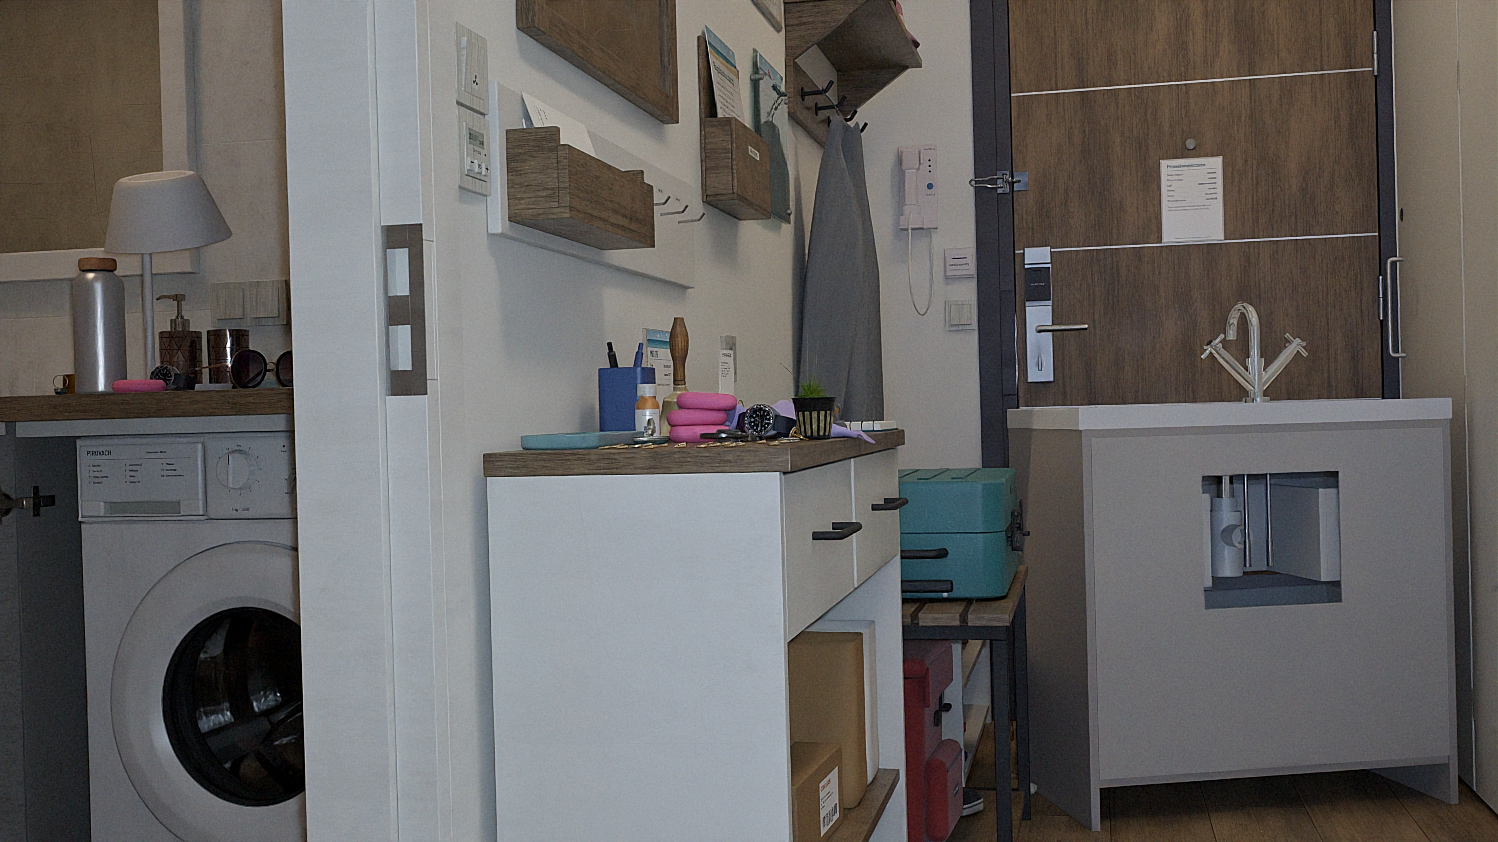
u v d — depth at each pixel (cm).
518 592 152.2
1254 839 284.7
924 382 401.4
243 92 267.8
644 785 149.6
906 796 235.6
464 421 149.5
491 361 159.1
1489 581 294.1
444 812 142.7
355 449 141.6
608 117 200.3
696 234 244.0
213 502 222.8
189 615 221.4
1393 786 320.3
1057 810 308.7
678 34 236.1
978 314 396.9
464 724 147.7
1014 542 256.5
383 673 141.3
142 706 223.2
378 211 141.8
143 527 225.9
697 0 248.3
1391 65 373.9
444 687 143.4
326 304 142.0
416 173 141.1
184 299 262.1
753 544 146.7
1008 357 394.9
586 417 188.6
